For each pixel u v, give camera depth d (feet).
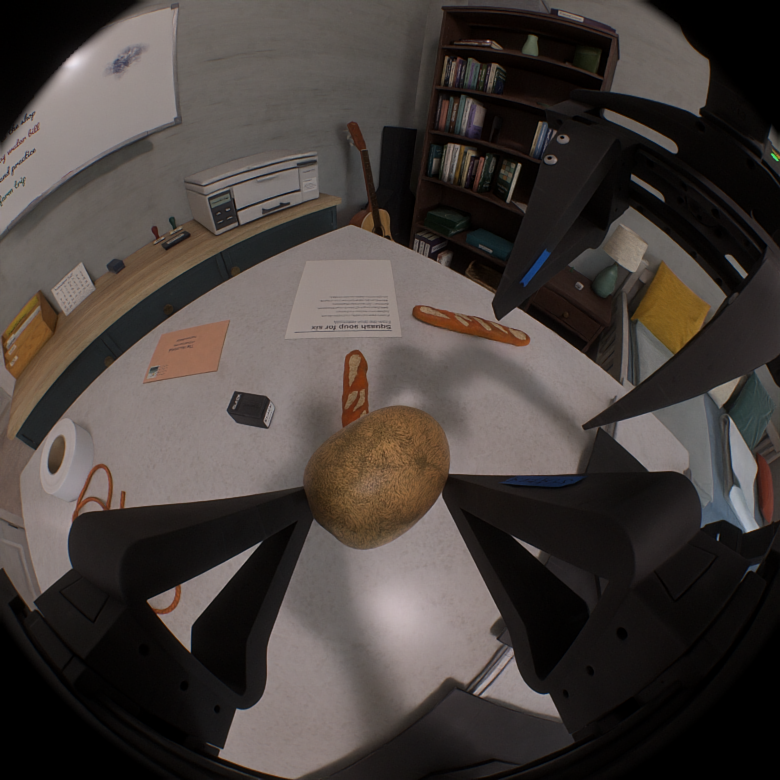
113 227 1.650
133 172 1.425
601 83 1.170
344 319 1.610
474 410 1.327
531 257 0.208
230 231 2.201
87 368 1.422
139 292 1.598
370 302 1.724
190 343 1.406
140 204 1.794
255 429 1.157
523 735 0.308
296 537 0.230
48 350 1.128
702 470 1.657
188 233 2.155
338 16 1.201
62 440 0.751
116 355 1.677
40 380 0.943
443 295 1.853
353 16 1.286
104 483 0.822
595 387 1.509
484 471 1.145
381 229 4.781
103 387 1.137
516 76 2.140
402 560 0.904
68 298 1.365
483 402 1.360
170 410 1.142
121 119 0.761
